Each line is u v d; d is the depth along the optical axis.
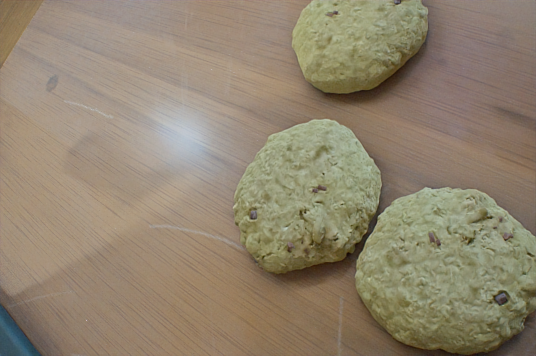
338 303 0.209
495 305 0.165
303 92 0.254
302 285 0.219
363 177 0.206
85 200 0.297
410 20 0.222
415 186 0.212
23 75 0.382
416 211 0.190
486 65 0.217
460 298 0.170
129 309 0.255
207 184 0.260
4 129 0.367
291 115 0.253
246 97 0.269
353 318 0.204
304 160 0.217
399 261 0.186
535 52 0.208
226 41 0.291
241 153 0.258
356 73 0.227
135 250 0.266
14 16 2.201
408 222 0.189
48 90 0.357
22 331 0.284
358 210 0.203
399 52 0.223
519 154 0.197
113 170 0.295
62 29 0.379
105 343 0.254
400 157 0.220
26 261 0.303
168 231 0.261
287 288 0.222
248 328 0.223
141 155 0.288
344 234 0.202
